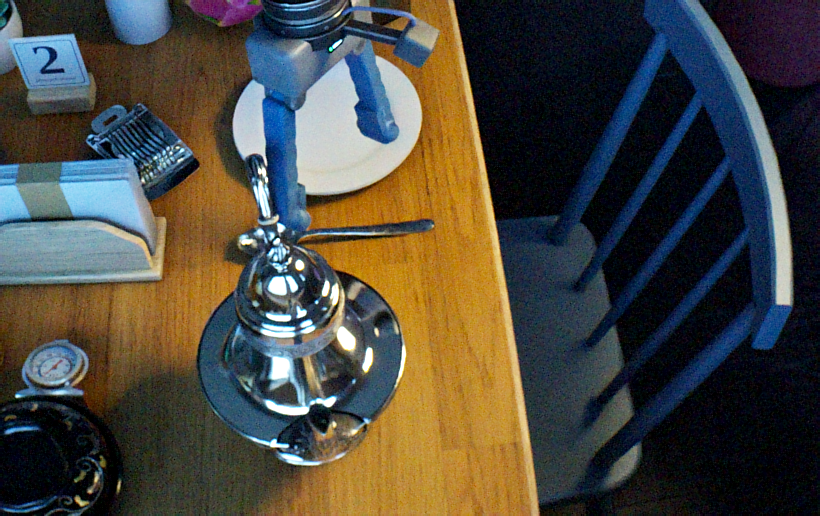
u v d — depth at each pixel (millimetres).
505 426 882
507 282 1295
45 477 820
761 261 866
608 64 2090
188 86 1213
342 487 867
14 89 1249
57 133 1193
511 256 1320
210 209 1093
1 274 1059
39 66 1183
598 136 1975
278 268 754
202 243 1066
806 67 1917
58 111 1208
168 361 978
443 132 1116
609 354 1201
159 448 917
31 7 1342
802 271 1693
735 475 1469
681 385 961
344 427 796
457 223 1036
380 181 1086
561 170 1936
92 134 1185
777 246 834
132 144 1154
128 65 1249
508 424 882
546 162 1955
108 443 861
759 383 1569
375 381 822
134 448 920
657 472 1505
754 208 906
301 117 1150
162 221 1078
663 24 1094
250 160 838
